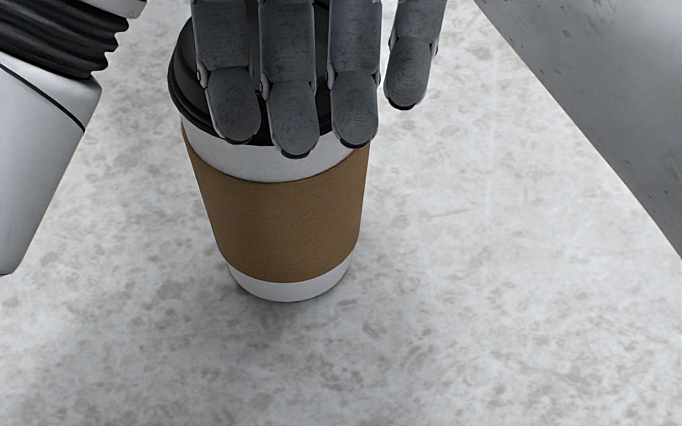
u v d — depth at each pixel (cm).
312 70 58.3
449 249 70.1
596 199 71.5
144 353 67.4
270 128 57.7
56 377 66.8
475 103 75.0
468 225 70.8
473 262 69.7
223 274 69.7
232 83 56.9
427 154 73.3
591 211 71.1
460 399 65.7
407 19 56.6
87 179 73.0
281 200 63.2
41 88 41.2
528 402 65.5
